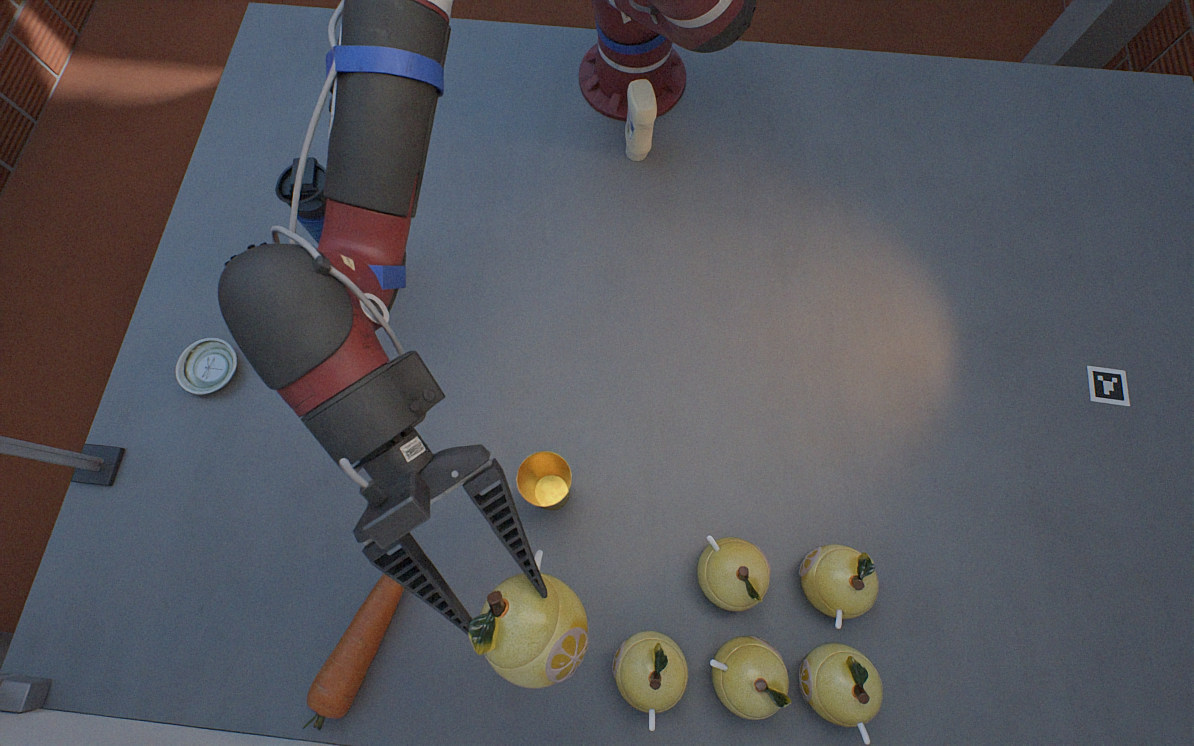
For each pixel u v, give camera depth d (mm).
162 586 885
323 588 884
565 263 1049
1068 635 861
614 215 1079
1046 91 1163
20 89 2097
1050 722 827
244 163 1116
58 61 2221
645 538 904
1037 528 907
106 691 842
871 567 786
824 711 773
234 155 1122
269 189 1098
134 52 2275
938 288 1032
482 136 1134
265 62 1190
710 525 910
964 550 898
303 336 438
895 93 1162
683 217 1077
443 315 1019
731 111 1150
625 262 1050
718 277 1040
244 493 927
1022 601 875
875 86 1168
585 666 850
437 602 516
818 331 1008
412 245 1061
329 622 869
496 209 1084
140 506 921
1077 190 1093
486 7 2340
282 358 438
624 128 1138
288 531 909
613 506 919
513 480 932
